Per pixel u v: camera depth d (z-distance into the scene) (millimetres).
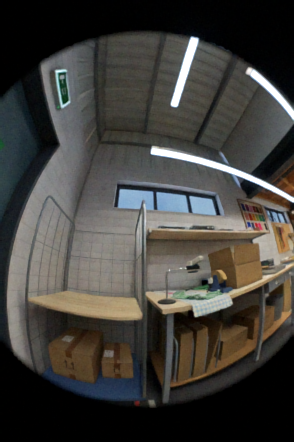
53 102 547
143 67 1213
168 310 547
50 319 700
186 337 551
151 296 930
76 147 1222
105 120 2298
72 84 640
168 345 479
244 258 817
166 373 377
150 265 1355
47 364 374
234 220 1835
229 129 2263
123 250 1385
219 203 1986
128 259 1350
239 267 784
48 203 866
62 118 758
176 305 600
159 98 1850
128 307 732
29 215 633
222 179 2352
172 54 922
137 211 1626
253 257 835
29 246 630
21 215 550
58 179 979
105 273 1245
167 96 1794
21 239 553
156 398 282
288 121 753
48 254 873
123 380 417
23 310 435
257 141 1615
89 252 1312
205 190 2003
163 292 1114
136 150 2282
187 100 1812
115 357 585
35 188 672
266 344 485
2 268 380
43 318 612
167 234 1298
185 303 622
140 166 2057
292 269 789
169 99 1854
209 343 577
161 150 1163
